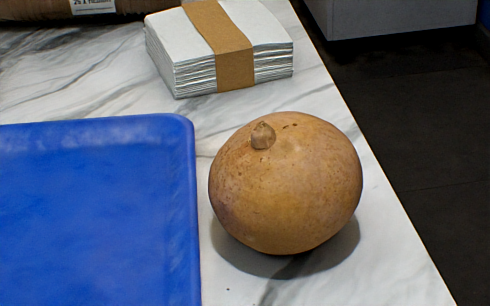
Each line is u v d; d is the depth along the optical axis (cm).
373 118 256.0
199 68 86.6
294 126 63.7
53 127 80.5
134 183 75.1
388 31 281.4
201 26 91.0
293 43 96.8
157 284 64.1
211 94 88.0
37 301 63.1
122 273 65.3
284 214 60.9
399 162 236.4
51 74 93.2
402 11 278.4
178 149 77.4
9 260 67.1
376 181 74.2
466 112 256.6
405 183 228.1
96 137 80.4
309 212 61.1
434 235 209.8
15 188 75.2
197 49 86.8
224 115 84.4
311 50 95.2
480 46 285.0
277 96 87.1
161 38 89.4
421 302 61.7
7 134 80.3
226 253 67.1
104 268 65.9
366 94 267.9
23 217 71.7
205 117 84.3
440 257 203.0
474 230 210.7
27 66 95.0
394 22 280.0
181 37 89.4
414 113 257.4
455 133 247.3
